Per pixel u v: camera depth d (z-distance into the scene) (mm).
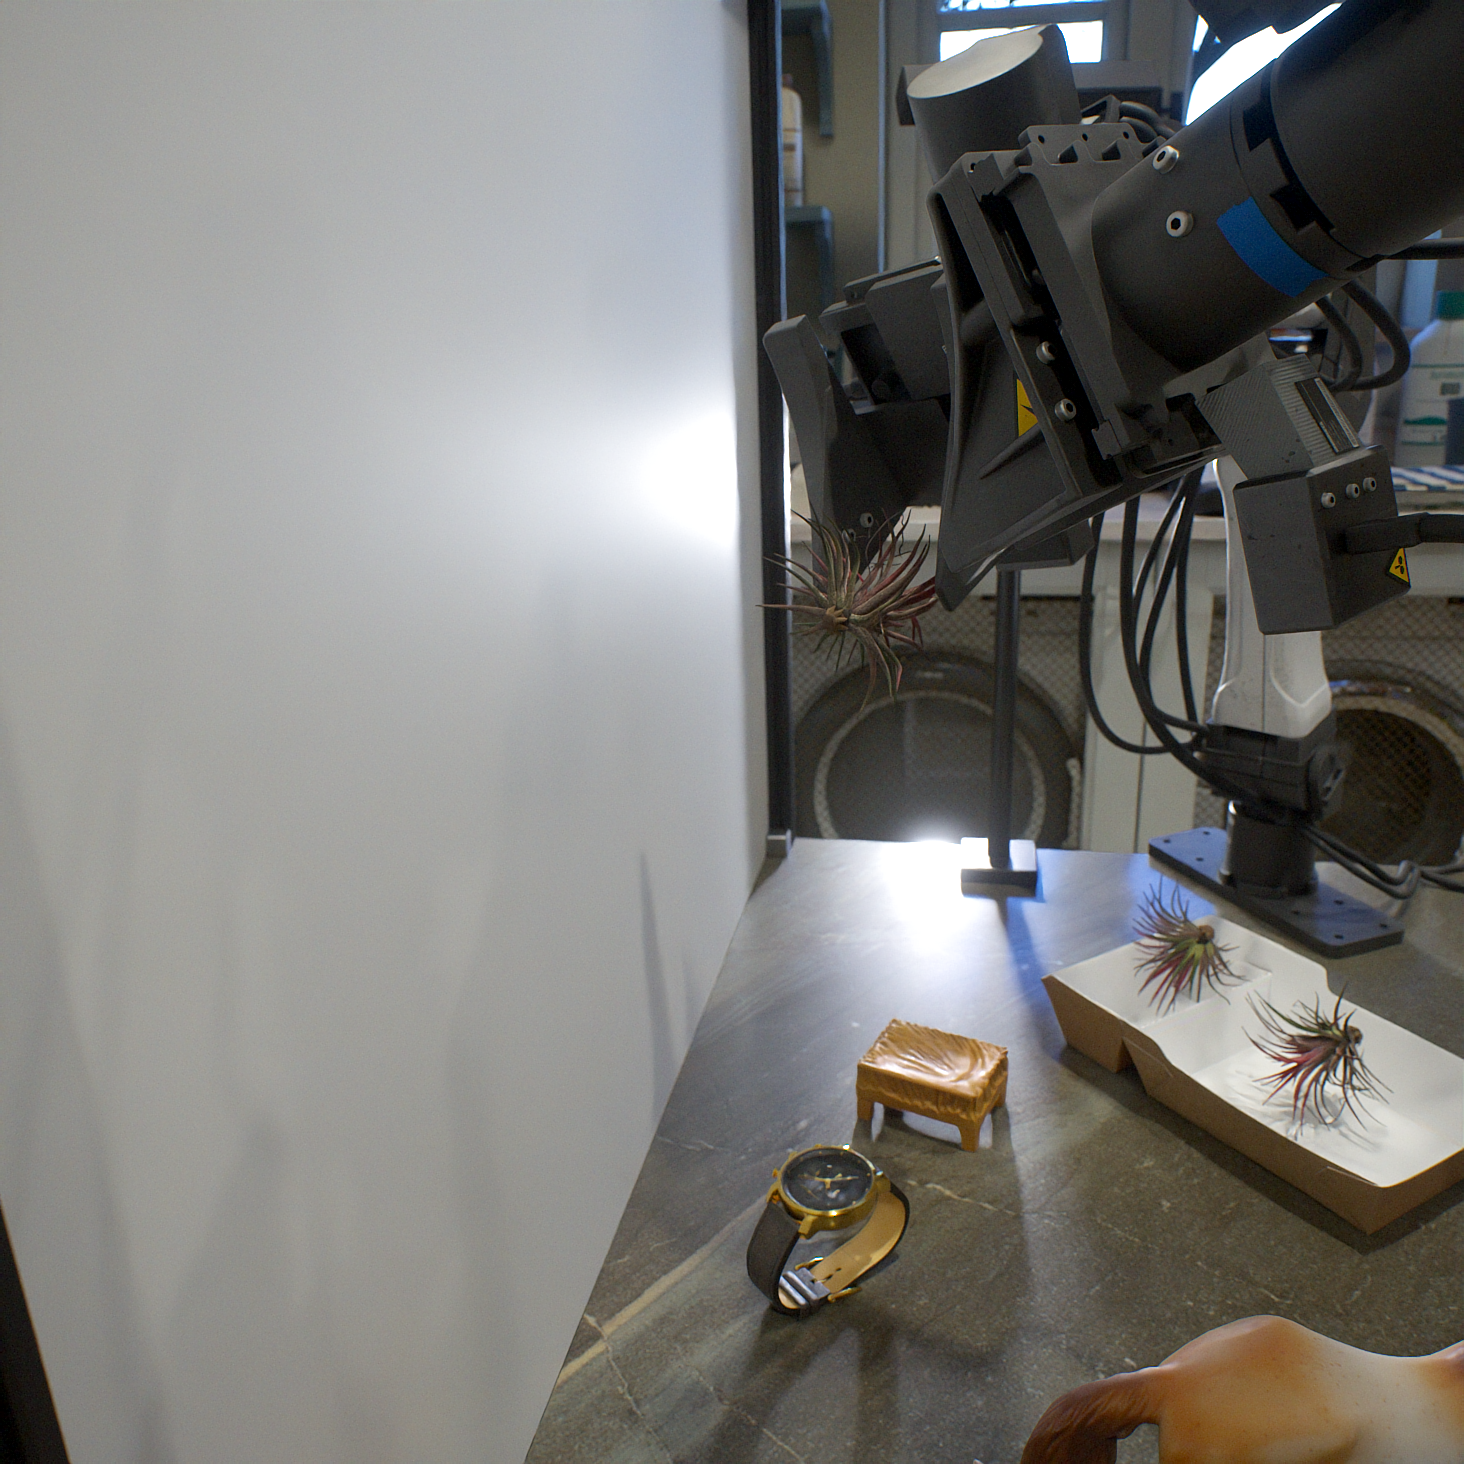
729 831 877
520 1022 472
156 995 258
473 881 423
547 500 486
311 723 316
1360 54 270
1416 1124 670
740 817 917
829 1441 495
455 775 406
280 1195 308
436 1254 402
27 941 222
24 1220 223
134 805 250
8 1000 218
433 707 388
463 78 396
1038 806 1902
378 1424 364
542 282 473
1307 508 316
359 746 342
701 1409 512
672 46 656
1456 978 812
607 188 551
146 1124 256
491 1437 454
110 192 238
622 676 597
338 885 332
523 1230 482
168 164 254
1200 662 1784
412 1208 383
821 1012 800
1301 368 333
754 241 904
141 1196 255
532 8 454
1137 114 529
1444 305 2038
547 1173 508
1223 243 307
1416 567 1690
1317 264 302
